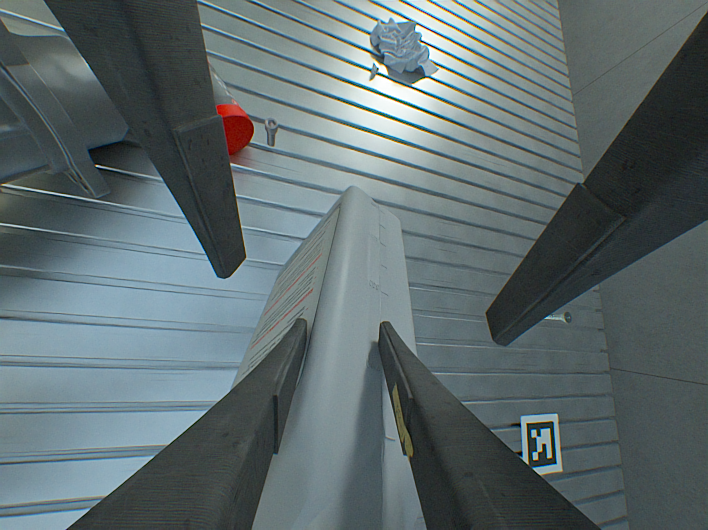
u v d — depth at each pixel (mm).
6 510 234
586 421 495
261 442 50
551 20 748
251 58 399
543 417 456
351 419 82
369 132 458
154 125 52
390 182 452
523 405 446
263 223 357
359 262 140
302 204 381
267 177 384
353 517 68
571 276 57
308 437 74
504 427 433
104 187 278
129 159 317
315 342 98
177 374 292
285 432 80
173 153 56
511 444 423
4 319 253
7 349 250
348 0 492
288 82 421
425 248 440
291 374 75
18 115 202
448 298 436
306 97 419
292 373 77
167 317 299
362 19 494
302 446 73
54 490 242
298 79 420
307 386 85
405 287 156
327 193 398
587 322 544
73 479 248
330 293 116
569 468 454
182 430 284
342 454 75
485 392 425
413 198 452
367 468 77
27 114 205
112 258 292
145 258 303
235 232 84
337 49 459
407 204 445
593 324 549
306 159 406
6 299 256
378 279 142
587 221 53
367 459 78
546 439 449
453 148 509
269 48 413
